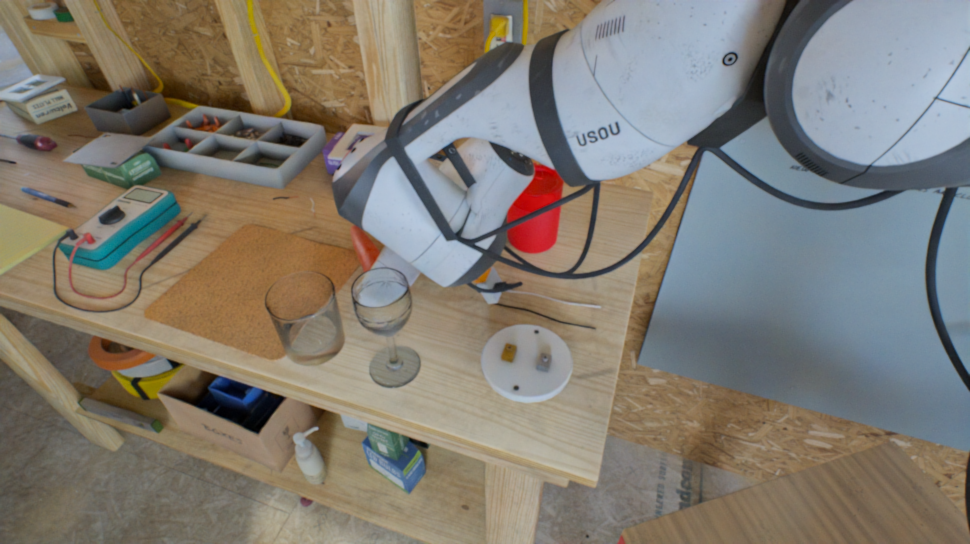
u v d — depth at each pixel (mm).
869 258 889
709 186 898
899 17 193
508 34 803
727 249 968
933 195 791
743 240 945
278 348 700
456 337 714
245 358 692
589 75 332
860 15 201
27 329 1852
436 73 948
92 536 1352
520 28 795
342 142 976
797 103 226
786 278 968
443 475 1230
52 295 778
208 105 1315
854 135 214
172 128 1065
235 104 1283
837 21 207
